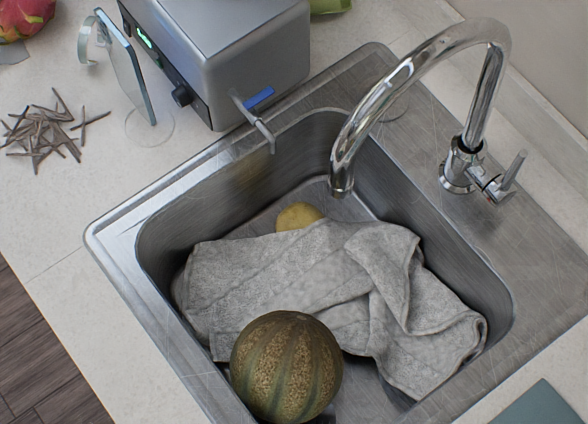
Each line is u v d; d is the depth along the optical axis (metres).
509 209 1.101
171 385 1.023
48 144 1.136
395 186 1.168
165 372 1.029
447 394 1.011
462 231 1.090
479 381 1.016
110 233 1.097
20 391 1.937
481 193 1.064
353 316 1.168
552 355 1.029
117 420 1.008
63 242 1.096
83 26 1.150
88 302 1.064
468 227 1.092
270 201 1.269
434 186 1.115
